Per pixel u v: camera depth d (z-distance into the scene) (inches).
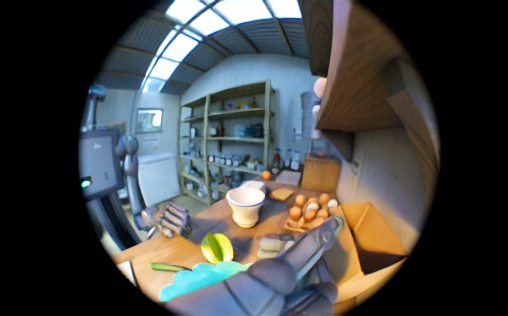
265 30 29.04
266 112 41.39
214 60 61.55
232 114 53.02
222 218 14.46
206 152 57.53
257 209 12.79
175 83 64.31
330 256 3.99
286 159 42.48
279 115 52.30
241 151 62.70
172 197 68.08
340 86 2.59
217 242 8.06
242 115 56.17
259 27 27.27
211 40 38.27
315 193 22.73
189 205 64.73
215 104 67.32
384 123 4.22
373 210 4.54
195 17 10.39
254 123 57.85
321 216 12.21
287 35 29.14
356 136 13.47
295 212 13.82
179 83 67.23
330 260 3.67
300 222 12.95
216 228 12.09
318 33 6.39
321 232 1.98
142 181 42.88
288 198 21.40
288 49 38.97
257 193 15.12
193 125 78.66
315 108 12.44
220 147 67.49
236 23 25.08
